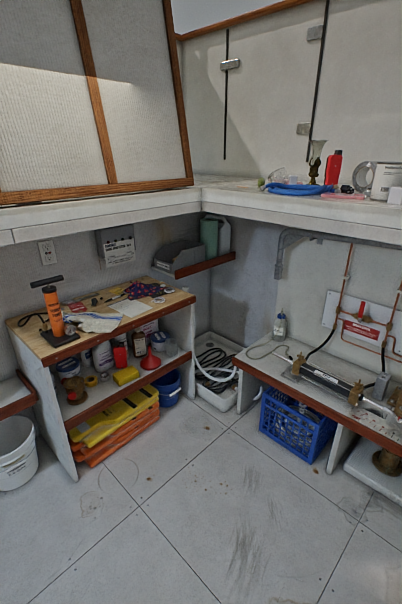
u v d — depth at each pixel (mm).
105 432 1630
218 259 2111
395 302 1405
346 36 1443
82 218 1141
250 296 2266
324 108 1600
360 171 1341
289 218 1237
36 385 1449
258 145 1916
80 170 1113
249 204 1346
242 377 1829
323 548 1304
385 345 1497
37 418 1723
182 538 1336
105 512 1432
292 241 1615
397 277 1403
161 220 1976
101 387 1649
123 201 1234
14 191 973
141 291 1760
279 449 1733
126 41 1161
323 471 1615
